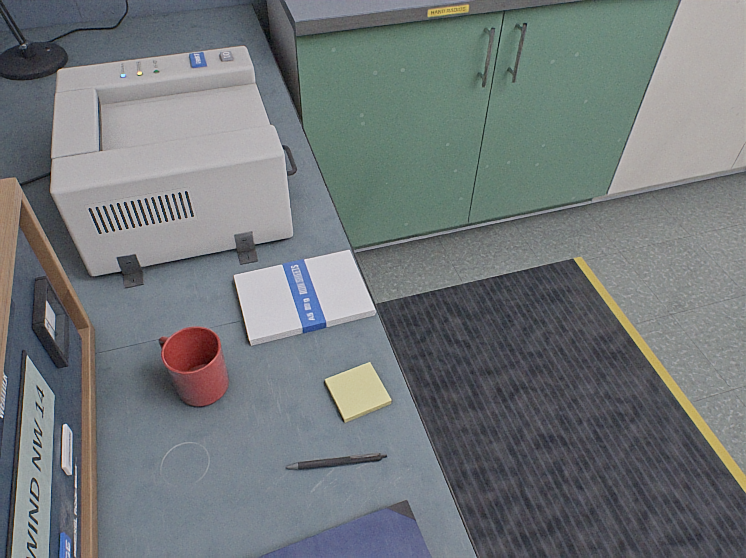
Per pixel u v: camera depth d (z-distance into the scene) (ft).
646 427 5.773
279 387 3.077
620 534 5.098
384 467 2.805
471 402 5.911
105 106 3.755
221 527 2.607
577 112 6.457
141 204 3.247
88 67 3.837
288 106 4.788
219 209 3.429
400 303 6.728
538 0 5.267
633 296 6.882
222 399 3.024
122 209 3.233
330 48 5.096
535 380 6.096
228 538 2.577
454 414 5.819
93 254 3.385
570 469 5.474
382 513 2.597
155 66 3.861
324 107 5.479
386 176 6.279
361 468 2.799
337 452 2.849
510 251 7.318
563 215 7.775
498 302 6.770
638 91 6.511
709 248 7.431
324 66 5.195
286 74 5.816
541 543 5.034
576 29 5.709
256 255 3.681
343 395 3.017
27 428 2.130
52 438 2.352
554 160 6.869
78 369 2.939
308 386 3.085
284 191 3.479
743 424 5.824
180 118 3.687
